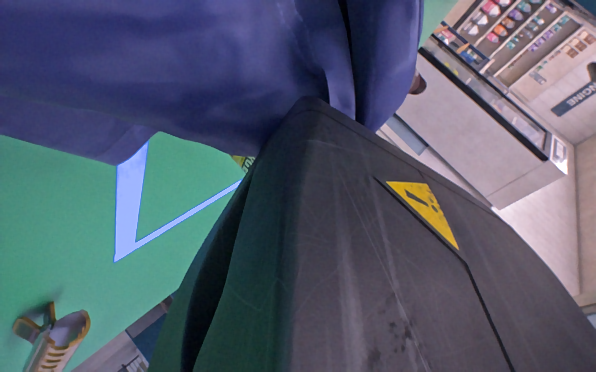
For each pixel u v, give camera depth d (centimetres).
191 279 7.1
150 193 24.8
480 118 262.3
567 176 425.9
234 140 10.7
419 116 294.1
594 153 452.0
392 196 5.3
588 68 59.0
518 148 253.9
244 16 9.5
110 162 17.7
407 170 6.7
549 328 5.4
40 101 7.6
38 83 7.0
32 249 19.0
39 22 6.2
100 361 563.0
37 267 21.0
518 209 312.7
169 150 21.8
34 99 7.5
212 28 9.0
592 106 487.7
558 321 5.8
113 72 7.5
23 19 6.1
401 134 298.8
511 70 530.5
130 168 20.0
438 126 286.9
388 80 9.3
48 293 25.2
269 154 6.5
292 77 10.8
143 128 17.5
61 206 17.9
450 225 5.8
